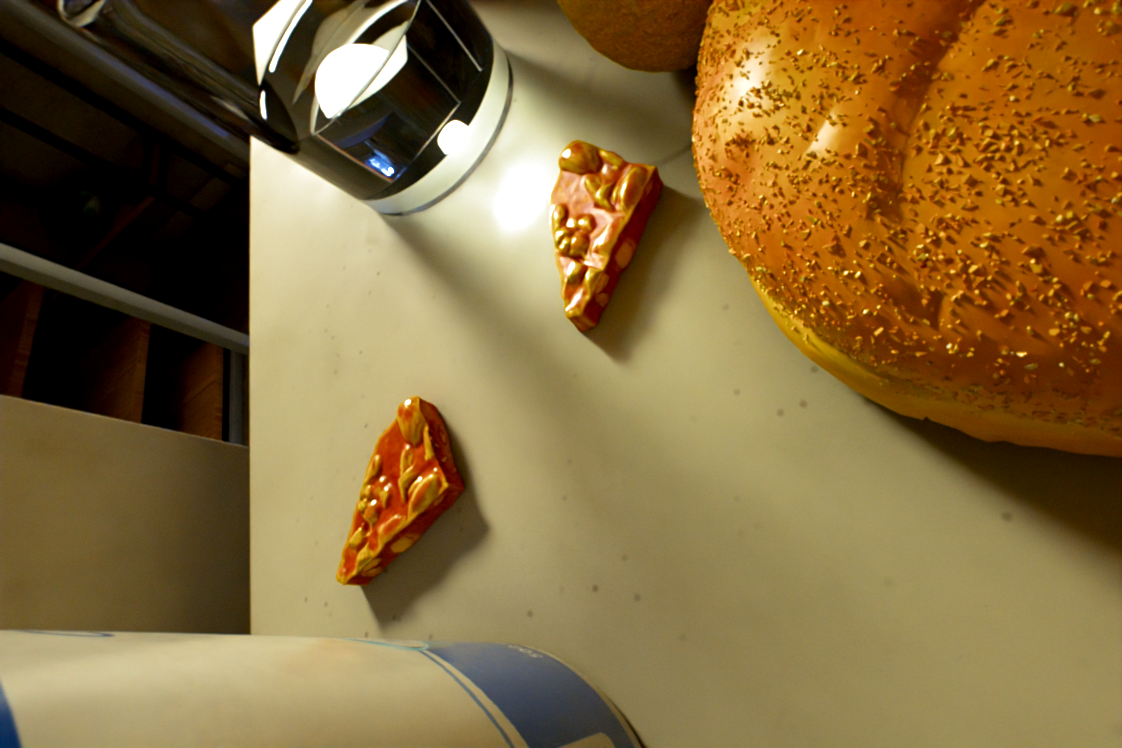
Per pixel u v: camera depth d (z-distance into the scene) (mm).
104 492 183
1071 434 77
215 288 1850
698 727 105
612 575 122
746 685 103
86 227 1721
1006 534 91
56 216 1691
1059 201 59
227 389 1630
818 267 77
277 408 201
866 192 71
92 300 789
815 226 76
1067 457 90
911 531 98
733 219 88
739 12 92
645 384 132
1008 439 88
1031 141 61
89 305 2109
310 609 164
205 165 1874
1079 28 60
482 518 143
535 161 172
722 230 94
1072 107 59
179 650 62
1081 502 88
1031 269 61
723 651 107
